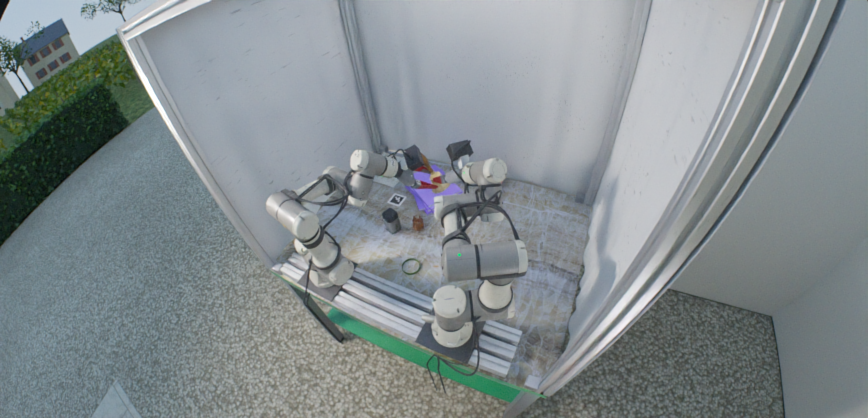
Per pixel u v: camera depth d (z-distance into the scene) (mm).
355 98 1456
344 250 1263
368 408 1548
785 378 1208
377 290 1116
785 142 891
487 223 1306
